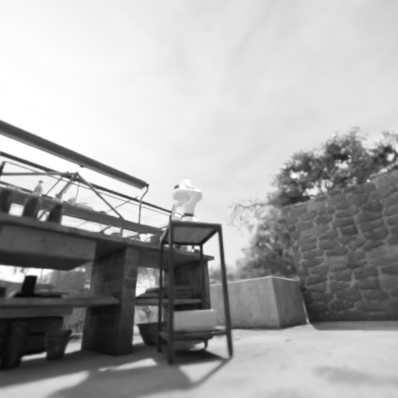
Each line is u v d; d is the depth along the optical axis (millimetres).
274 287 3197
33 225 1296
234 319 3476
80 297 1427
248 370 963
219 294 3799
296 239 4145
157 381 881
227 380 844
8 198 1314
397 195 3272
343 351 1263
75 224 6194
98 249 1814
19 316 1768
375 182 3519
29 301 1247
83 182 3641
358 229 3511
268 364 1052
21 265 1566
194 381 854
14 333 1286
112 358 1409
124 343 1519
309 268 3860
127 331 1559
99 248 1788
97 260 2099
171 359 1155
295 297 3614
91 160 3219
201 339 2078
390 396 625
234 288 3624
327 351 1282
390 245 3185
